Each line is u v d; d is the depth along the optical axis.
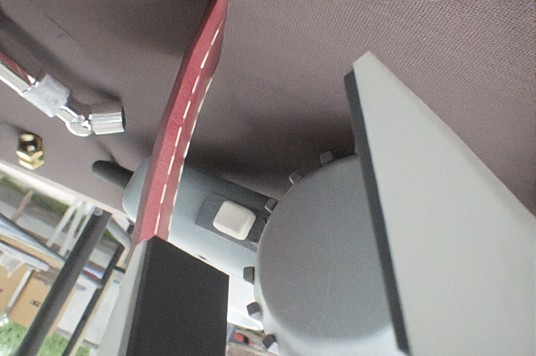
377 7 0.132
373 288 0.147
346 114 0.180
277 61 0.168
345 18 0.139
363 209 0.159
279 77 0.176
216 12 0.146
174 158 0.144
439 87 0.149
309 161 0.222
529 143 0.155
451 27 0.128
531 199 0.182
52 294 0.799
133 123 0.260
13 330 7.174
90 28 0.195
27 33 0.218
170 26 0.174
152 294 0.069
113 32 0.191
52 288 0.804
